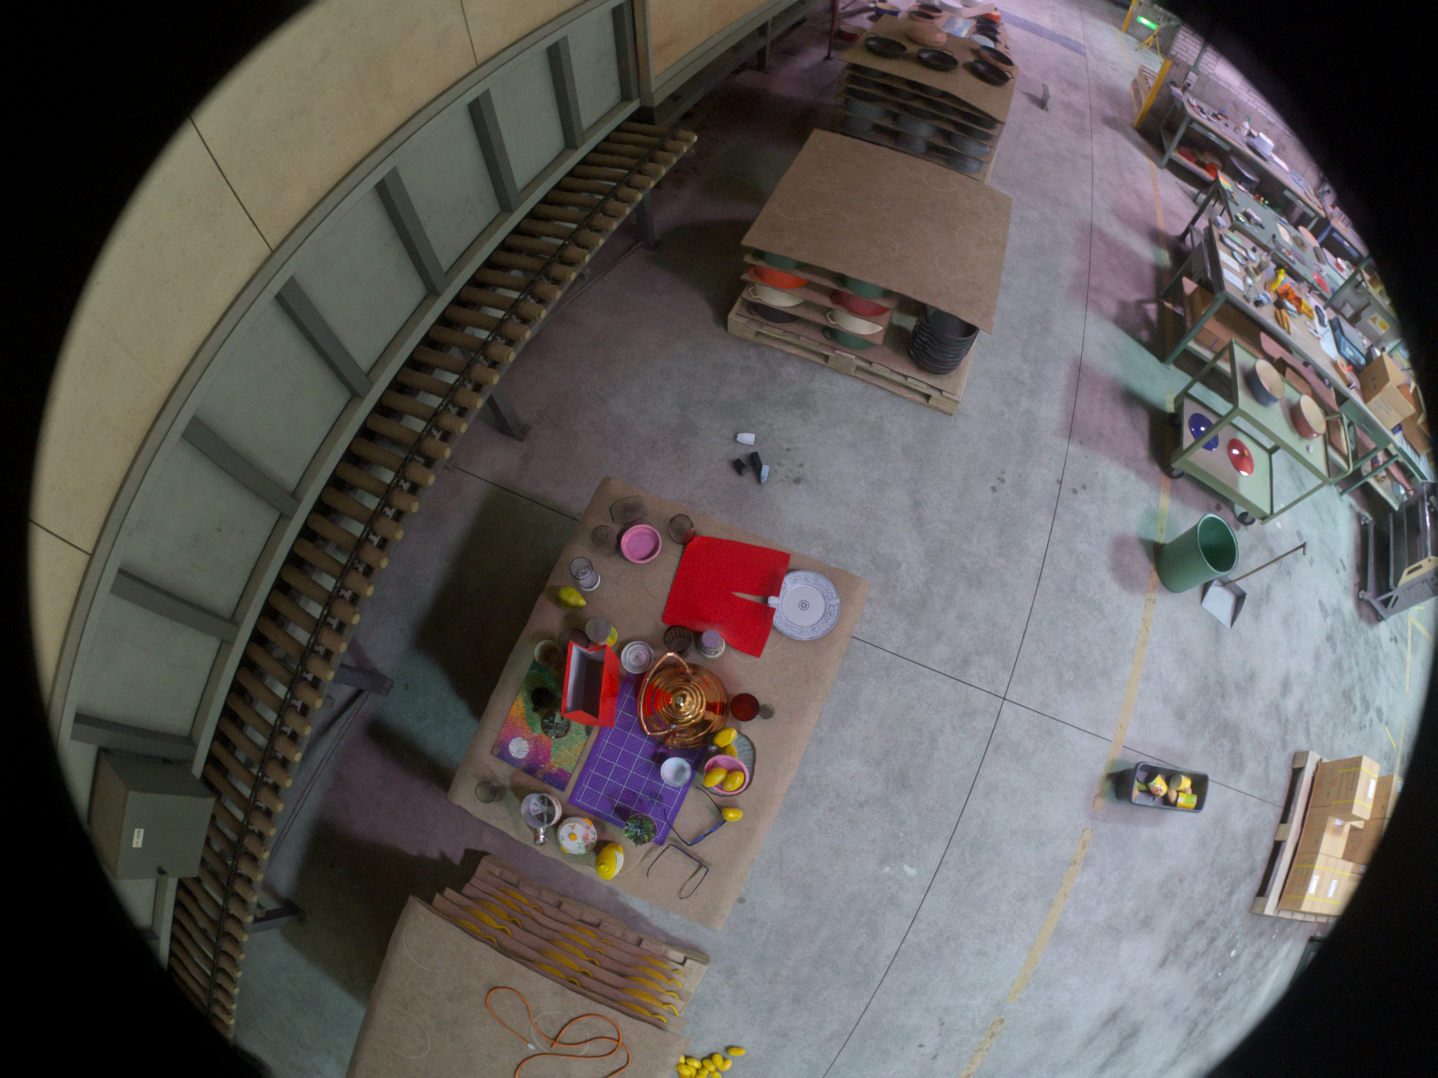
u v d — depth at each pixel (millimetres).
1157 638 2699
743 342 3159
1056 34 5180
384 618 2678
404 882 2295
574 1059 1346
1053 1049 2030
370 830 2361
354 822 2367
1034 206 3662
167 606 1213
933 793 2486
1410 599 2310
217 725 1584
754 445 2970
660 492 2889
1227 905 2212
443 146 1593
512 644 2659
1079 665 2659
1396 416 2119
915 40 2834
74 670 861
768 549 1999
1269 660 2652
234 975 1261
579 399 3041
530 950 1660
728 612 1933
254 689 1600
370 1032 1308
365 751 2478
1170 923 2217
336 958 2123
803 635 1901
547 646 1814
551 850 1697
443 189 1724
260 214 1058
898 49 2776
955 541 2839
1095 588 2778
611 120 2296
